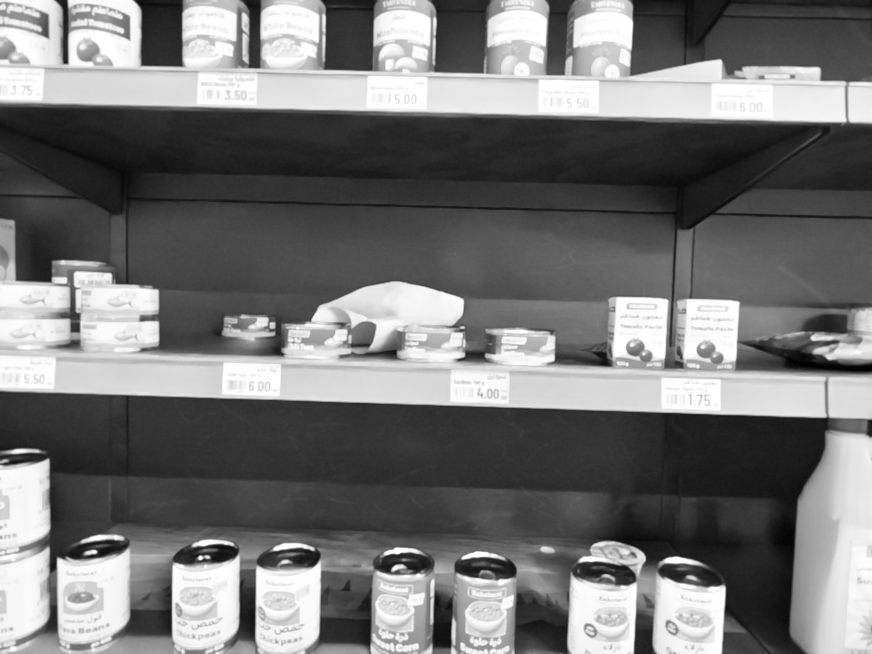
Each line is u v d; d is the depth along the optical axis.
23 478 0.634
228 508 0.997
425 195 0.960
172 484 0.996
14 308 0.637
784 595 0.810
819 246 0.952
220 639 0.641
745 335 0.963
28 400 0.993
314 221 0.966
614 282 0.962
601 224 0.957
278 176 0.963
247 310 0.977
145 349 0.668
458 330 0.646
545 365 0.634
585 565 0.665
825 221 0.950
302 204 0.965
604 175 0.883
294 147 0.768
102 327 0.641
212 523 0.999
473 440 0.982
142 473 0.996
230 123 0.666
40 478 0.653
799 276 0.956
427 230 0.963
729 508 0.980
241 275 0.973
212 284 0.975
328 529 0.995
